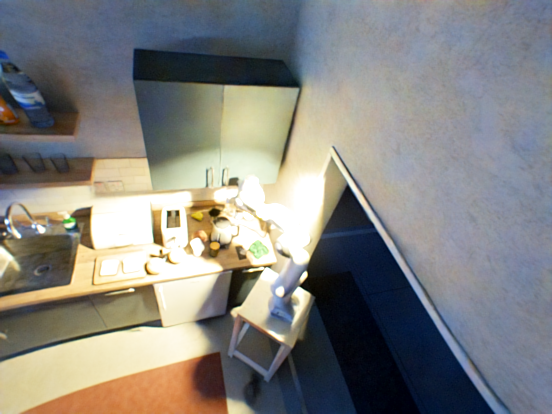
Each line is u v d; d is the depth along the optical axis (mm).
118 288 1943
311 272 3305
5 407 2227
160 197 2299
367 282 3354
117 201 2216
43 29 1379
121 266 1992
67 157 1851
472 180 740
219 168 1834
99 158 1913
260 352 2665
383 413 2527
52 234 2082
